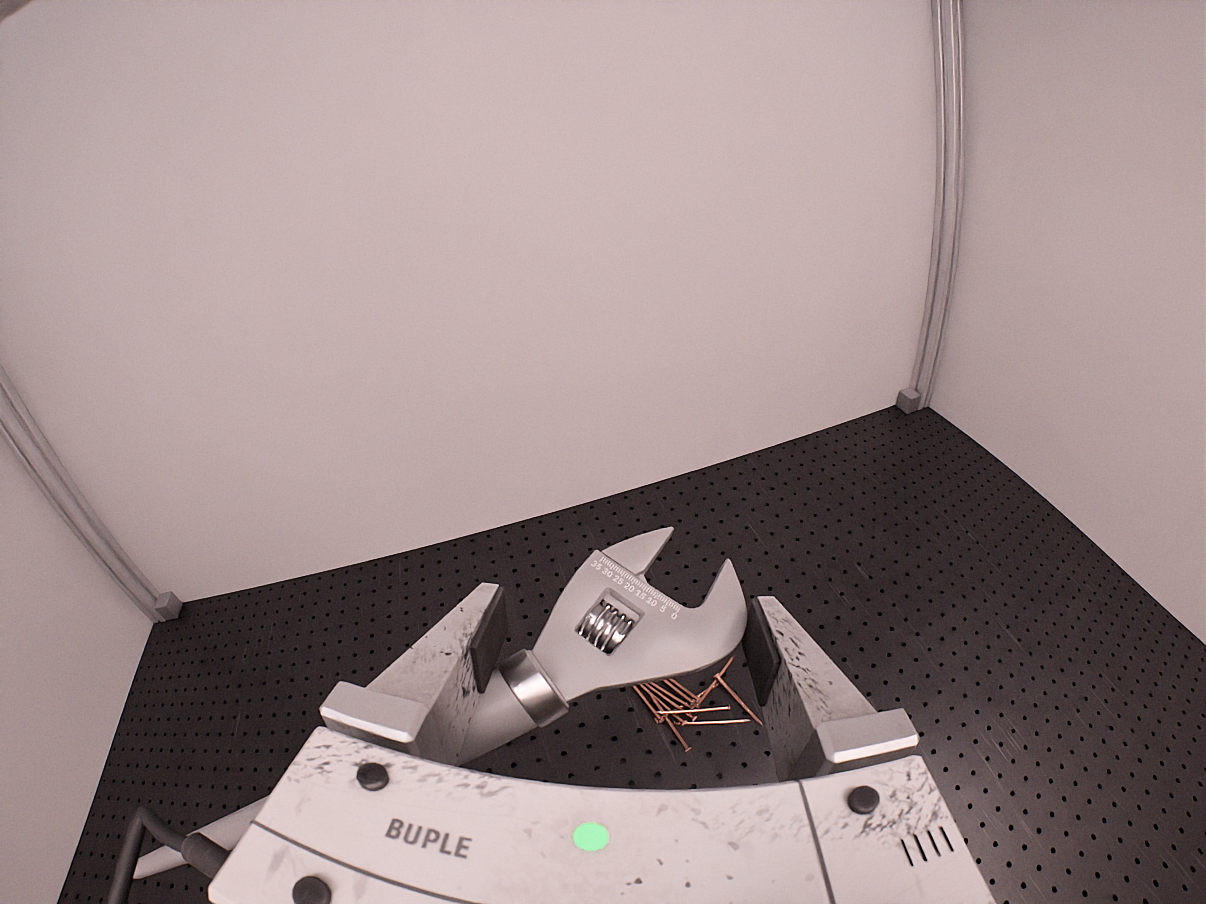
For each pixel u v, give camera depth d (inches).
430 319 17.73
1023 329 18.79
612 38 12.81
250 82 9.26
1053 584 14.61
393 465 20.84
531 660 4.91
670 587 20.33
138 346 12.63
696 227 18.80
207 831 2.90
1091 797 6.38
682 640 5.27
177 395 14.71
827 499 23.44
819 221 20.12
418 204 14.93
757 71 14.73
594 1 11.57
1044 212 14.17
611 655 5.18
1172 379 9.36
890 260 22.75
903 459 25.12
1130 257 9.99
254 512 19.40
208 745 12.79
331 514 21.11
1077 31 7.07
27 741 6.56
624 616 5.70
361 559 23.25
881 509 22.06
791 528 22.17
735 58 14.20
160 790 10.03
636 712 15.45
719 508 24.14
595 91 14.15
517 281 18.02
